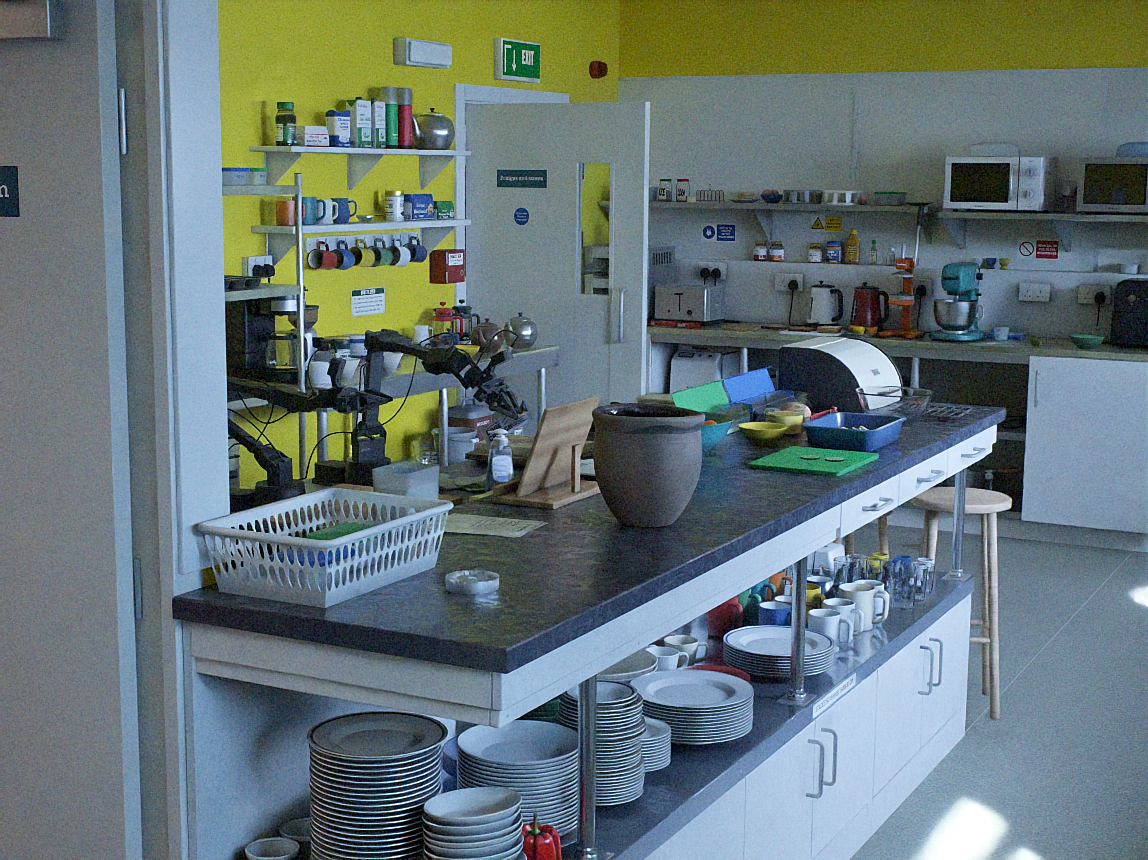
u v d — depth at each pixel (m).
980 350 7.815
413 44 7.236
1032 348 7.704
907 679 4.529
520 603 2.699
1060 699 5.502
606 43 9.002
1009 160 7.873
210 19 2.678
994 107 8.247
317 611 2.640
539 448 3.477
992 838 4.347
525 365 7.381
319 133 6.629
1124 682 5.692
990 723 5.256
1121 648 6.100
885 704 4.366
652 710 3.530
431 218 7.419
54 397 2.718
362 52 7.064
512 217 7.758
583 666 2.707
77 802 2.820
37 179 2.670
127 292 2.704
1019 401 8.383
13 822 2.878
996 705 5.291
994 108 8.247
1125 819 4.483
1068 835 4.371
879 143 8.537
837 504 3.703
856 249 8.596
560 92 8.599
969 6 8.241
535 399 7.831
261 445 4.336
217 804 2.840
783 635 4.171
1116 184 7.674
